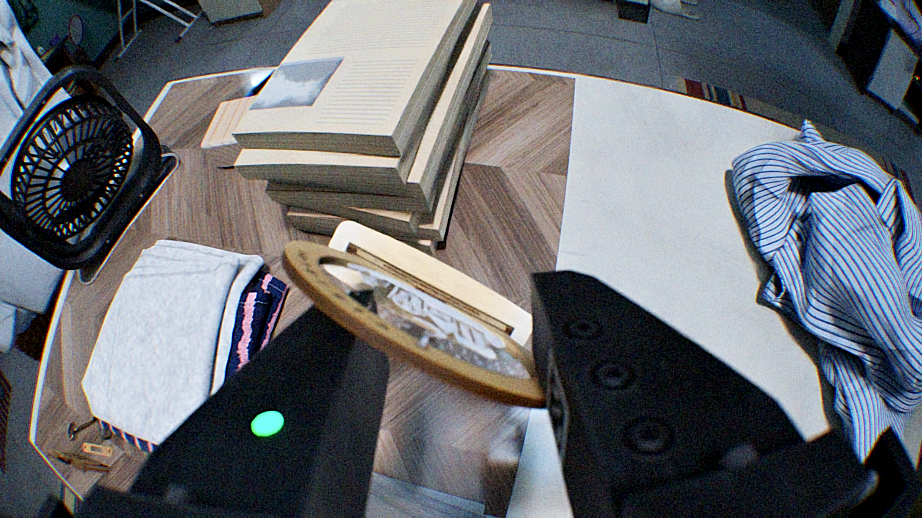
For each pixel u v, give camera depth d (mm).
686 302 327
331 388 74
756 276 323
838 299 237
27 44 357
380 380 105
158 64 1982
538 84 437
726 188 360
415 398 331
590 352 74
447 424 319
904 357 162
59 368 396
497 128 420
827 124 1187
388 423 326
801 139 345
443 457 310
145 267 368
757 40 1406
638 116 406
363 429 84
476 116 421
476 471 302
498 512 287
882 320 186
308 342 89
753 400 54
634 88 422
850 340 228
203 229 430
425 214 345
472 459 306
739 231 342
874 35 898
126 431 307
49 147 279
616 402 61
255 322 340
